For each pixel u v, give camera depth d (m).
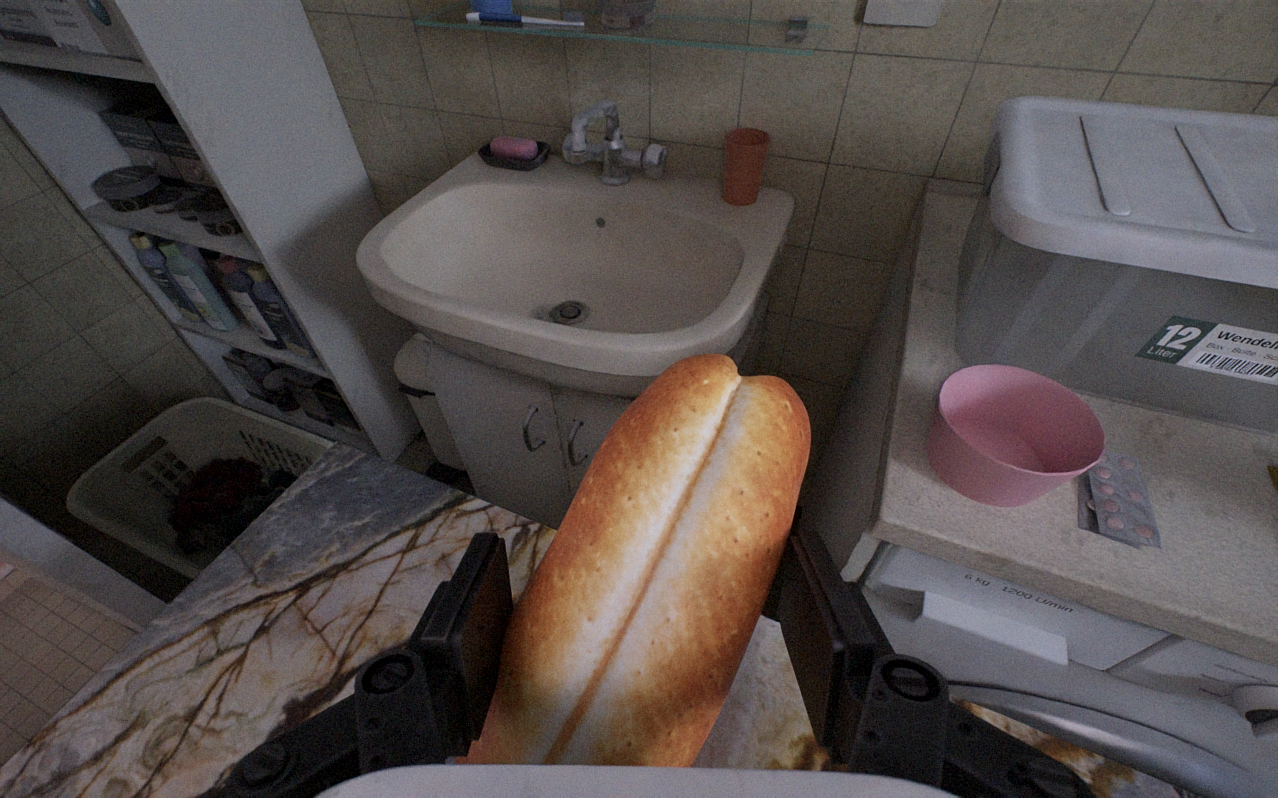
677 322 0.907
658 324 0.909
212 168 0.976
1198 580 0.398
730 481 0.132
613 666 0.126
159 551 1.168
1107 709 0.564
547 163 1.021
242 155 1.015
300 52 1.061
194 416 1.485
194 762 0.430
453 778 0.077
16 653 1.308
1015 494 0.423
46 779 0.426
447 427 1.443
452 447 1.506
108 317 1.441
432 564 0.535
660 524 0.133
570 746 0.123
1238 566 0.404
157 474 1.445
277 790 0.088
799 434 0.142
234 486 1.433
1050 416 0.460
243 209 1.044
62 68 0.951
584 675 0.127
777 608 1.304
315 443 1.359
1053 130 0.527
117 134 1.282
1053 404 0.455
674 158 0.960
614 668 0.126
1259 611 0.382
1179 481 0.454
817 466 1.357
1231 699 0.475
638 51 0.863
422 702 0.097
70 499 1.269
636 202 0.912
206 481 1.464
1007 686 0.610
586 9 0.852
